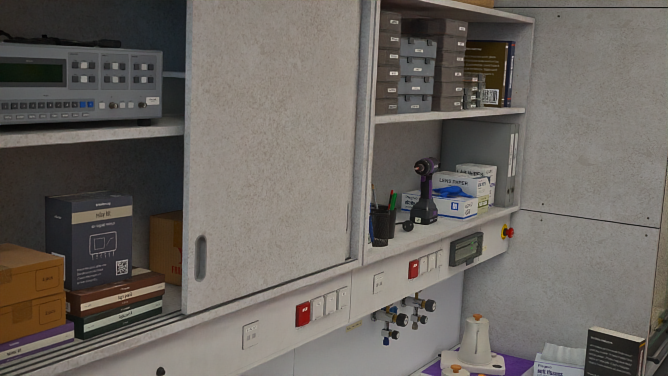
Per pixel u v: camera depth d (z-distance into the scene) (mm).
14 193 1596
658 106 2863
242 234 1739
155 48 1867
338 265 2085
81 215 1470
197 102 1571
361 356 2680
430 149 3150
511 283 3231
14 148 1584
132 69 1500
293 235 1902
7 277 1322
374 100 2123
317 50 1894
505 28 3117
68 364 1371
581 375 2963
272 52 1751
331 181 2014
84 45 1507
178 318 1613
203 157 1605
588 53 2976
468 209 2807
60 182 1686
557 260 3119
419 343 3052
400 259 2437
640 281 2958
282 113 1808
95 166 1759
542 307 3171
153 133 1543
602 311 3045
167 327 1567
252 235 1769
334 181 2026
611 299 3022
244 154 1712
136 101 1518
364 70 2092
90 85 1424
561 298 3126
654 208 2906
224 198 1674
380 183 2844
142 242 1905
